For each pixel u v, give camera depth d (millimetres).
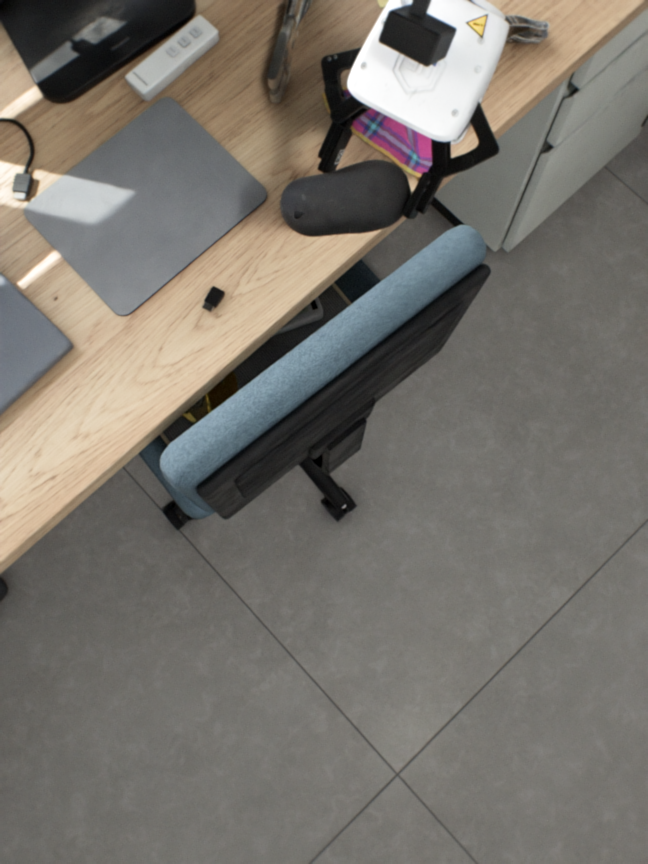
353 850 1495
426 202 689
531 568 1612
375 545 1627
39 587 1618
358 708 1554
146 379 930
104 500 1658
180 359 935
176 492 1184
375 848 1495
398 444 1676
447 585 1606
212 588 1612
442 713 1549
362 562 1620
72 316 950
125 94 1020
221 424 782
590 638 1578
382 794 1517
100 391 927
